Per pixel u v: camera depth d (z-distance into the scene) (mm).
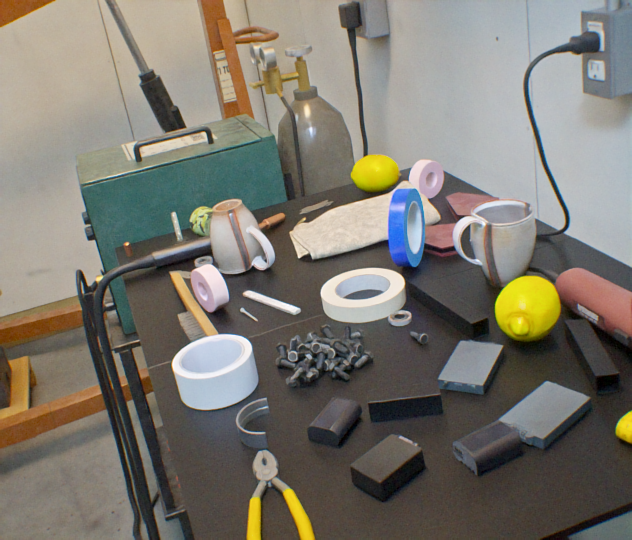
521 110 1334
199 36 2965
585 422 813
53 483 2298
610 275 1085
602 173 1168
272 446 866
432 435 837
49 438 2516
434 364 959
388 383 939
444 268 1192
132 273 1383
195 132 1695
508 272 1082
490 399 876
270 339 1085
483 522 712
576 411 814
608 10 1004
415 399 863
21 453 2466
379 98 1938
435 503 744
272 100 2990
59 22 2803
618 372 840
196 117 3065
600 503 709
